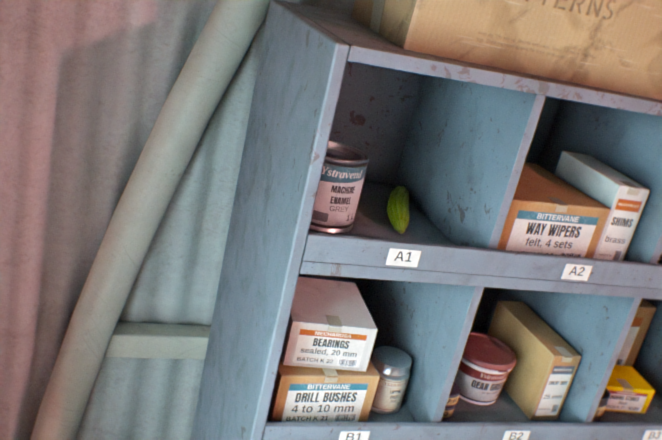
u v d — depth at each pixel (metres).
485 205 1.145
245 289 1.246
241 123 1.472
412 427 1.213
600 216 1.216
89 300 1.443
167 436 1.739
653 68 1.097
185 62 1.403
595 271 1.188
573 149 1.443
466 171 1.209
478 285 1.134
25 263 1.463
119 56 1.367
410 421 1.294
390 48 0.983
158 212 1.406
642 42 1.075
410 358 1.304
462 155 1.226
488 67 1.026
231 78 1.356
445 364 1.216
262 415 1.119
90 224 1.485
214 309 1.472
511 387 1.443
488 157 1.149
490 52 1.036
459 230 1.213
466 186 1.204
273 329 1.067
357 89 1.368
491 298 1.652
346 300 1.266
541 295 1.496
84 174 1.430
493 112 1.147
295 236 1.013
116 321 1.487
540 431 1.301
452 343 1.201
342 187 1.123
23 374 1.561
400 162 1.453
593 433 1.341
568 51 1.056
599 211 1.211
